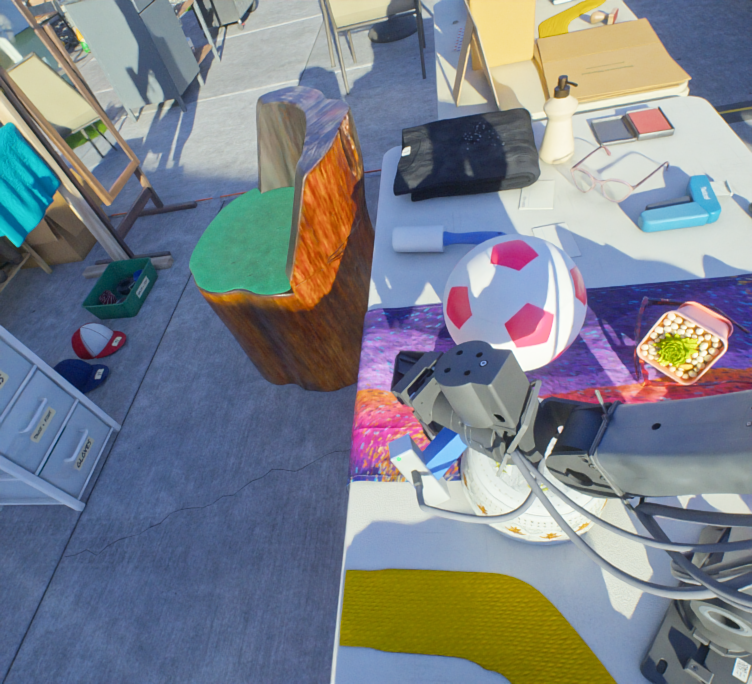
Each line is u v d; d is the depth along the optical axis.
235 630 1.282
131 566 1.467
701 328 0.607
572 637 0.509
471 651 0.521
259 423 1.707
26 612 1.449
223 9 4.941
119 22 3.432
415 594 0.568
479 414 0.428
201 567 1.415
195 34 5.429
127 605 1.392
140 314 2.280
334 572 1.321
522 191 1.026
